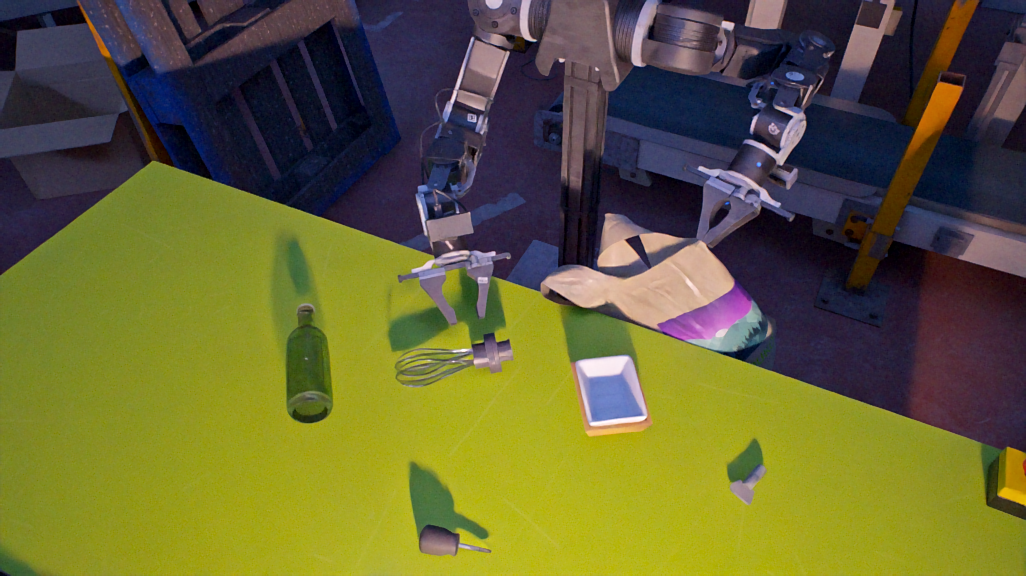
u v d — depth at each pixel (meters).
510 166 2.842
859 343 2.247
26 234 2.603
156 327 1.244
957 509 1.015
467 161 1.224
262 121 2.476
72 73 2.819
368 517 1.013
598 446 1.084
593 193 1.441
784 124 1.047
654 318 1.225
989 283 2.409
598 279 1.206
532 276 1.789
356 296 1.288
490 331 1.233
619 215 1.182
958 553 0.973
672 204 2.685
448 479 1.050
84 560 0.977
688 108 2.514
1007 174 2.260
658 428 1.104
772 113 1.058
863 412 1.120
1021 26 2.149
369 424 1.113
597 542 0.986
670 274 1.152
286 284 1.309
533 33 1.216
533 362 1.188
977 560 0.967
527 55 3.391
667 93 2.576
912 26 2.593
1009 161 2.303
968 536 0.989
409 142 2.951
